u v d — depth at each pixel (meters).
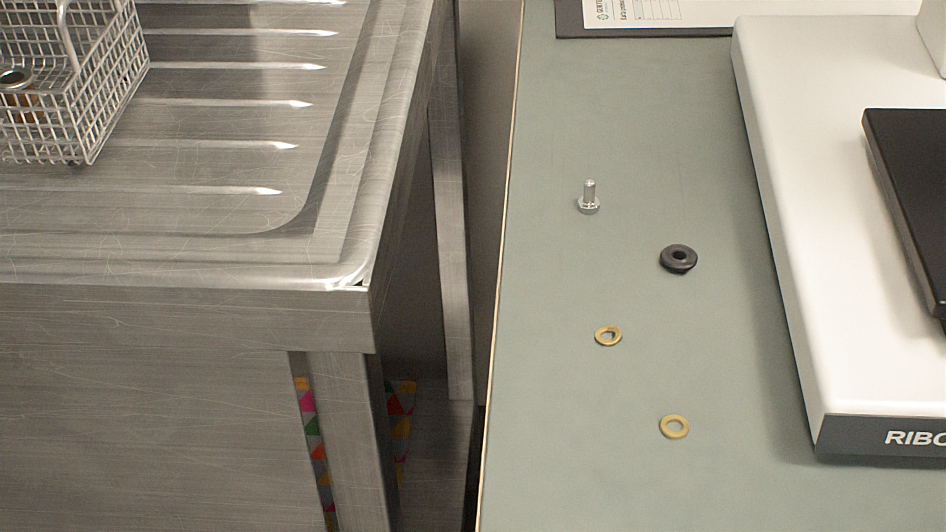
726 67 0.743
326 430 0.617
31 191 0.587
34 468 0.638
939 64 0.642
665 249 0.586
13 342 0.562
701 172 0.650
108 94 0.614
